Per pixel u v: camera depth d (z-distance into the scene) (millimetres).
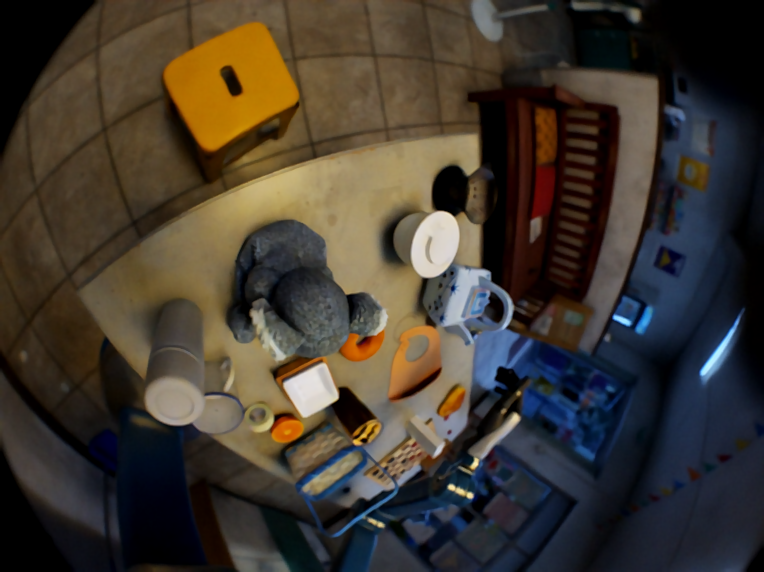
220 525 848
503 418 467
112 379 433
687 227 2157
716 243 1785
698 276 2237
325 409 533
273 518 1462
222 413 317
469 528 2365
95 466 421
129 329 208
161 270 225
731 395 962
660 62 1062
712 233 1799
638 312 3011
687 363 2415
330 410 546
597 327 2009
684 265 2415
